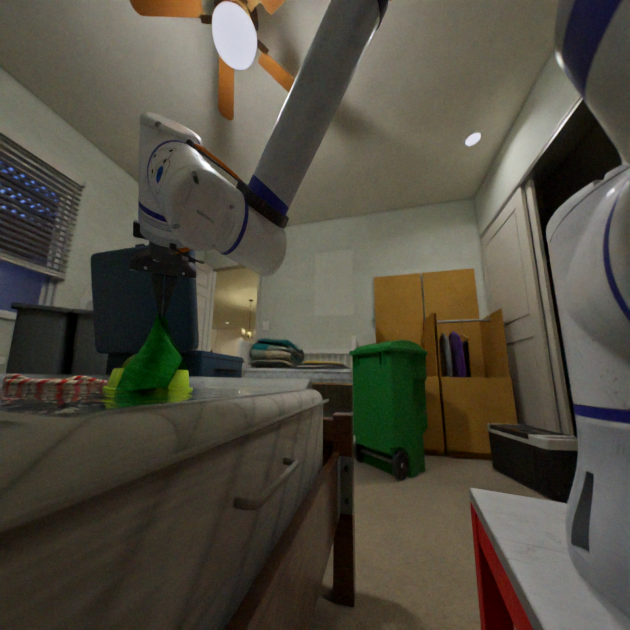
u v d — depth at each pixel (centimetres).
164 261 49.5
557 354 190.7
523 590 20.0
